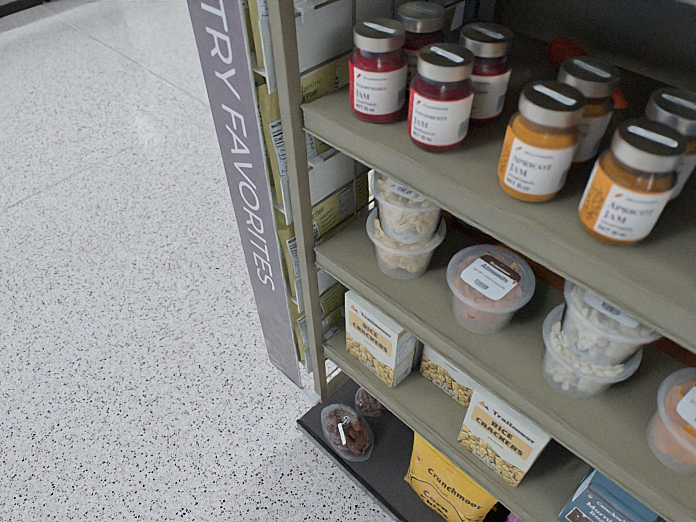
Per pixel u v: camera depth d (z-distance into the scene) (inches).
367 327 35.85
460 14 35.86
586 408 25.28
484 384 27.64
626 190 16.66
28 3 144.89
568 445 25.21
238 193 33.89
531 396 25.81
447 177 21.37
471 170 21.87
